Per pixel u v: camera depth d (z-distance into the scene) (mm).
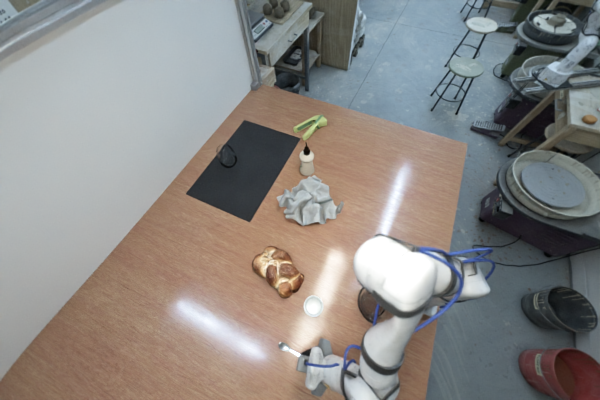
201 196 1126
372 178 1165
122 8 741
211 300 906
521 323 1652
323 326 859
